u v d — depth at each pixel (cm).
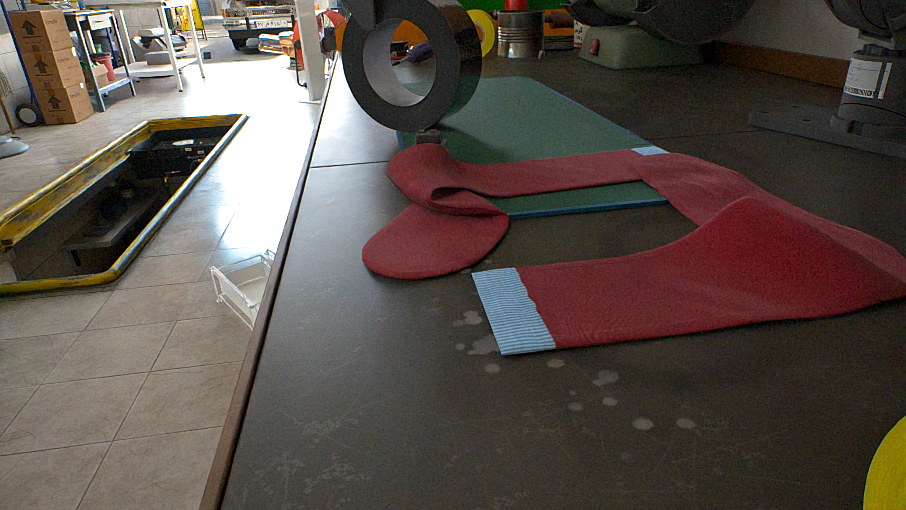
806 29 73.8
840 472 16.8
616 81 77.3
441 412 19.8
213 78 709.3
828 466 17.0
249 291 202.3
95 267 425.9
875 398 19.5
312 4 516.7
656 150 45.3
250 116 490.6
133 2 580.9
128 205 449.6
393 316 25.6
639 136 51.4
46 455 138.8
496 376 21.5
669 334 23.1
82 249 410.3
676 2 74.3
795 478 16.7
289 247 32.9
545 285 27.0
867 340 22.5
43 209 314.0
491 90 73.3
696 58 86.6
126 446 140.4
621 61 85.2
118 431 145.4
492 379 21.3
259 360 23.1
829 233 30.9
